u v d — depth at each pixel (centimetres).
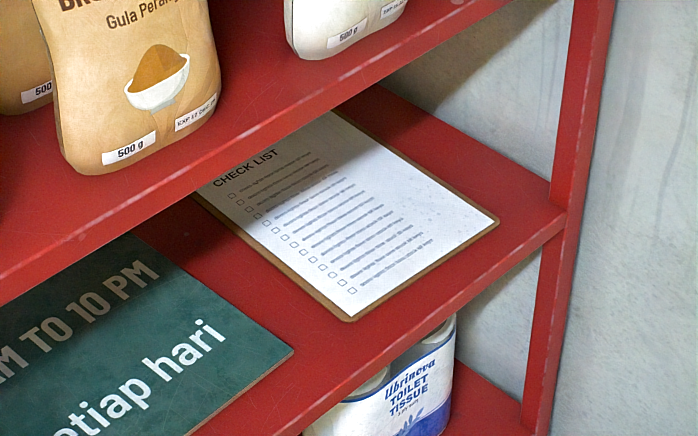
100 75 79.1
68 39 76.8
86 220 80.8
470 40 139.6
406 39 96.8
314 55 94.2
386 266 127.2
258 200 135.1
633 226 135.1
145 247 129.0
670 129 124.3
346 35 94.0
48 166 85.1
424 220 132.5
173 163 85.3
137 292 124.0
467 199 135.3
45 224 80.6
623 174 132.3
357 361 118.0
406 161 140.3
